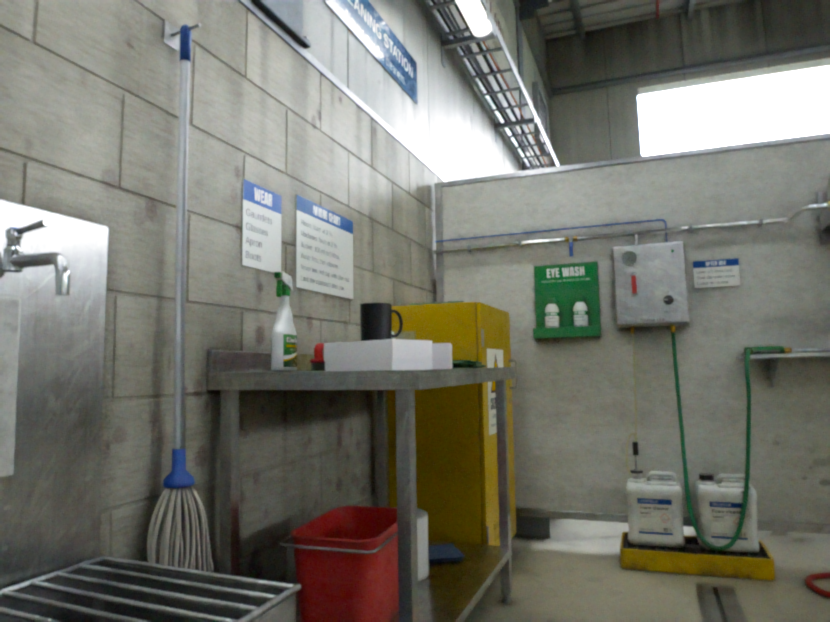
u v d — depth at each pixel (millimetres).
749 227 2751
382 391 2454
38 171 1142
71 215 1208
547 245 3094
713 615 2028
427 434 2459
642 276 2751
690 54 7785
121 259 1323
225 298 1653
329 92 2287
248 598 1056
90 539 1190
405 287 2917
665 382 2829
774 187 2725
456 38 3668
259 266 1803
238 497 1549
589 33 8307
